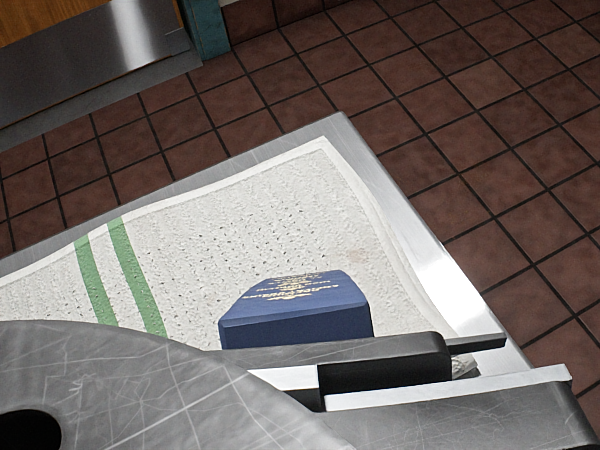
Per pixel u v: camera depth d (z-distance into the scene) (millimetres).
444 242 1614
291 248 523
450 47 2062
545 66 1995
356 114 1894
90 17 1841
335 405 123
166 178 1765
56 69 1879
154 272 510
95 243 526
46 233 1651
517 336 1445
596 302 1490
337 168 572
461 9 2180
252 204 550
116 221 541
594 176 1725
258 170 573
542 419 116
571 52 2032
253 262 515
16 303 488
